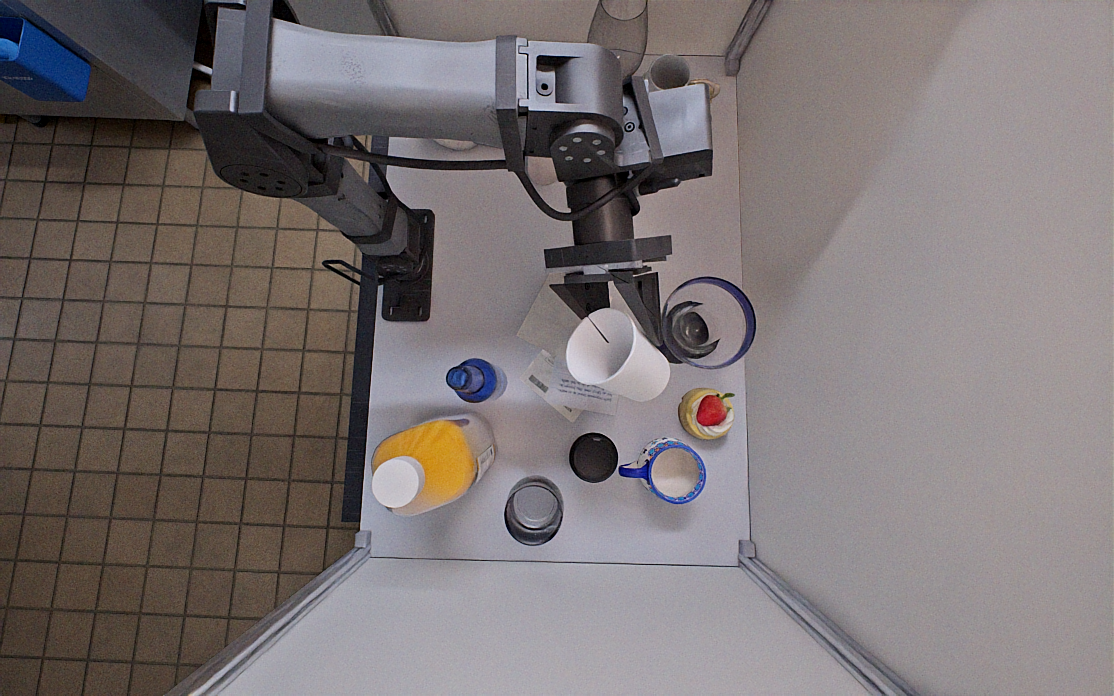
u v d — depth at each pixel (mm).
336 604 522
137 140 1702
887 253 404
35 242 1652
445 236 731
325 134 310
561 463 685
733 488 679
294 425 1565
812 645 459
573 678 398
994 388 303
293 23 278
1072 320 258
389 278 633
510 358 705
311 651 429
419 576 605
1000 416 298
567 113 287
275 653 424
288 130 283
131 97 1430
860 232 441
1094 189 249
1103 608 241
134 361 1595
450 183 743
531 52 288
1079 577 252
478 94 284
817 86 521
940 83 352
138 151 1696
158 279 1633
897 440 388
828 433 485
